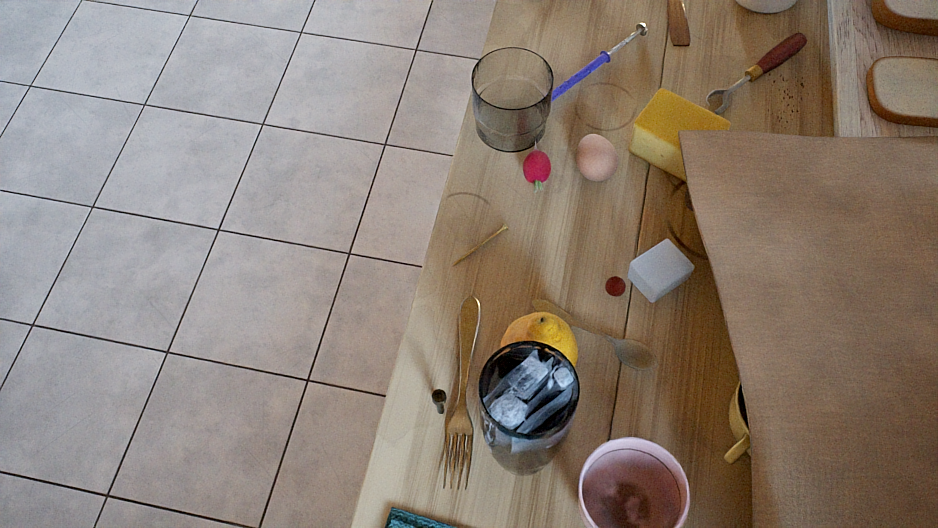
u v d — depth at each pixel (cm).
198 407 175.7
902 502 73.7
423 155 205.3
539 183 92.5
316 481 167.8
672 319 85.9
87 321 185.6
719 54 102.7
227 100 214.7
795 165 89.6
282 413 174.7
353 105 213.1
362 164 204.4
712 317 85.9
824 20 105.0
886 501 73.4
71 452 171.6
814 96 99.3
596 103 99.4
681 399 81.8
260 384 177.8
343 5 229.8
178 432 173.2
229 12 229.3
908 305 82.1
